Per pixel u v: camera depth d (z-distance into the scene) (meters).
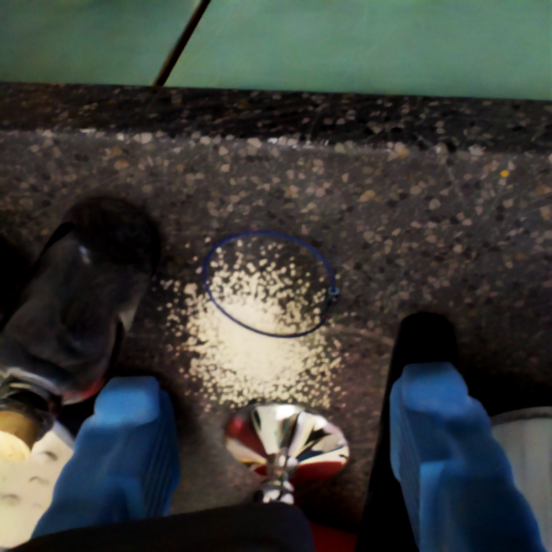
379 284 0.317
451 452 0.192
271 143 0.284
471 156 0.272
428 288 0.313
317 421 0.372
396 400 0.218
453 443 0.197
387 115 0.289
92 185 0.310
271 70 0.343
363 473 0.399
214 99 0.305
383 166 0.281
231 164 0.292
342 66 0.341
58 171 0.309
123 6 0.398
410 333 0.314
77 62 0.359
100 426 0.213
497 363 0.333
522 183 0.275
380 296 0.321
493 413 0.353
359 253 0.308
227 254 0.321
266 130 0.287
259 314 0.340
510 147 0.271
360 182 0.287
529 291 0.305
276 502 0.066
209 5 0.394
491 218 0.287
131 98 0.310
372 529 0.256
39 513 0.449
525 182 0.275
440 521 0.194
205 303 0.341
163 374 0.377
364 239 0.303
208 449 0.410
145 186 0.306
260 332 0.343
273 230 0.308
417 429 0.203
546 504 0.304
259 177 0.293
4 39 0.381
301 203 0.298
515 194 0.279
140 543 0.053
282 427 0.375
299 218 0.302
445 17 0.367
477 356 0.332
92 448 0.208
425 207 0.289
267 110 0.297
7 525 0.464
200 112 0.299
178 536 0.054
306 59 0.348
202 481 0.430
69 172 0.308
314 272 0.319
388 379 0.306
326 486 0.412
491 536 0.168
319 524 0.431
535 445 0.323
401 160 0.278
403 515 0.252
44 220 0.327
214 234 0.315
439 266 0.305
